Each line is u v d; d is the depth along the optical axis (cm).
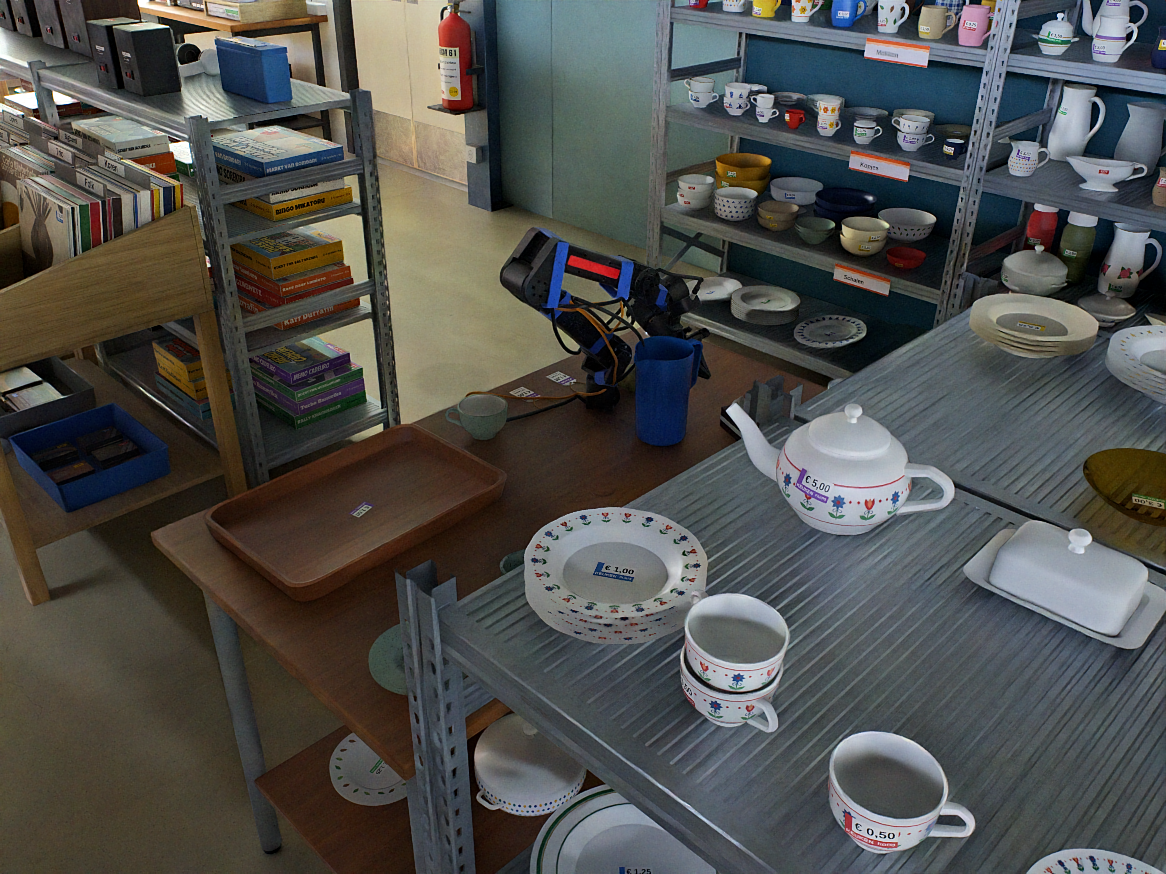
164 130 258.6
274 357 316.5
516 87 521.3
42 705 228.9
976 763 84.3
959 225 306.1
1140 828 78.7
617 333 409.6
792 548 110.2
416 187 584.9
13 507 245.4
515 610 101.0
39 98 314.0
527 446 183.7
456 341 401.5
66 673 237.9
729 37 420.3
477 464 172.3
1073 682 92.9
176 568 273.2
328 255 300.0
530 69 509.5
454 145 582.0
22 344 233.2
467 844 119.7
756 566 107.5
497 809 178.6
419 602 100.5
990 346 156.3
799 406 138.6
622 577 99.4
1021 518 115.6
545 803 170.3
